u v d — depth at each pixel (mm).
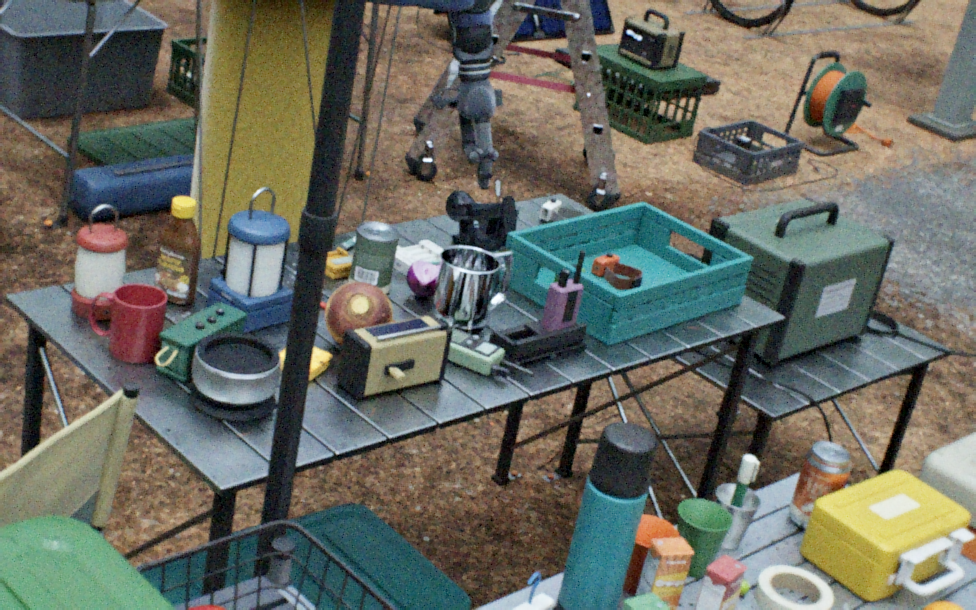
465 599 2721
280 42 3478
